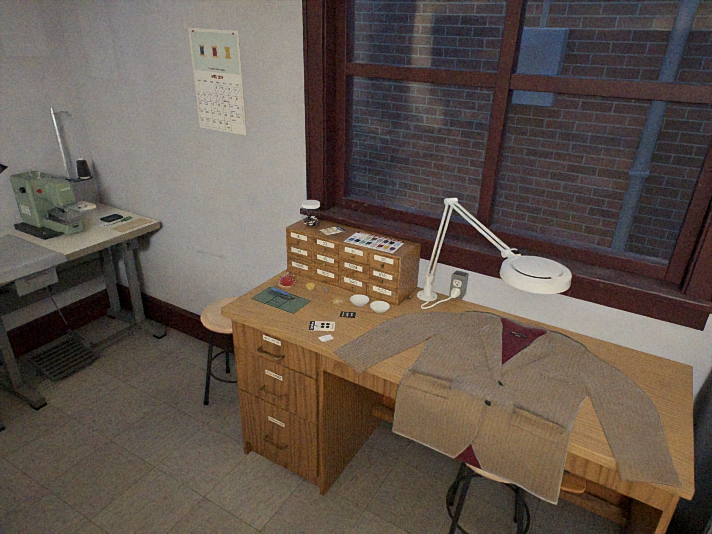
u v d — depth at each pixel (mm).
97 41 2661
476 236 2046
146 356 3009
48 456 2331
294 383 1962
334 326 1888
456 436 1559
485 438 1510
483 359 1722
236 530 2016
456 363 1698
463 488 1780
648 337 1782
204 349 3084
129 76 2637
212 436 2453
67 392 2715
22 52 2633
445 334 1847
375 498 2162
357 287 2104
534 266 1441
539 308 1947
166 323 3296
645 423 1476
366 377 1749
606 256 1820
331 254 2116
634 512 1865
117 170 2984
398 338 1824
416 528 2043
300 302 2037
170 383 2795
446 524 2063
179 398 2688
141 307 3200
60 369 2784
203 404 2651
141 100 2658
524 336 1853
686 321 1688
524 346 1805
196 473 2257
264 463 2313
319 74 2047
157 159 2768
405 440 2460
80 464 2292
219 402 2667
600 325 1851
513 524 2074
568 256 1889
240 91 2299
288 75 2140
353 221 2192
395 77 1976
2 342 2531
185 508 2099
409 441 2455
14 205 2771
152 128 2695
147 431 2474
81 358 2875
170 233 2952
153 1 2369
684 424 1483
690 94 1532
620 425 1464
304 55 2045
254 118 2318
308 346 1807
